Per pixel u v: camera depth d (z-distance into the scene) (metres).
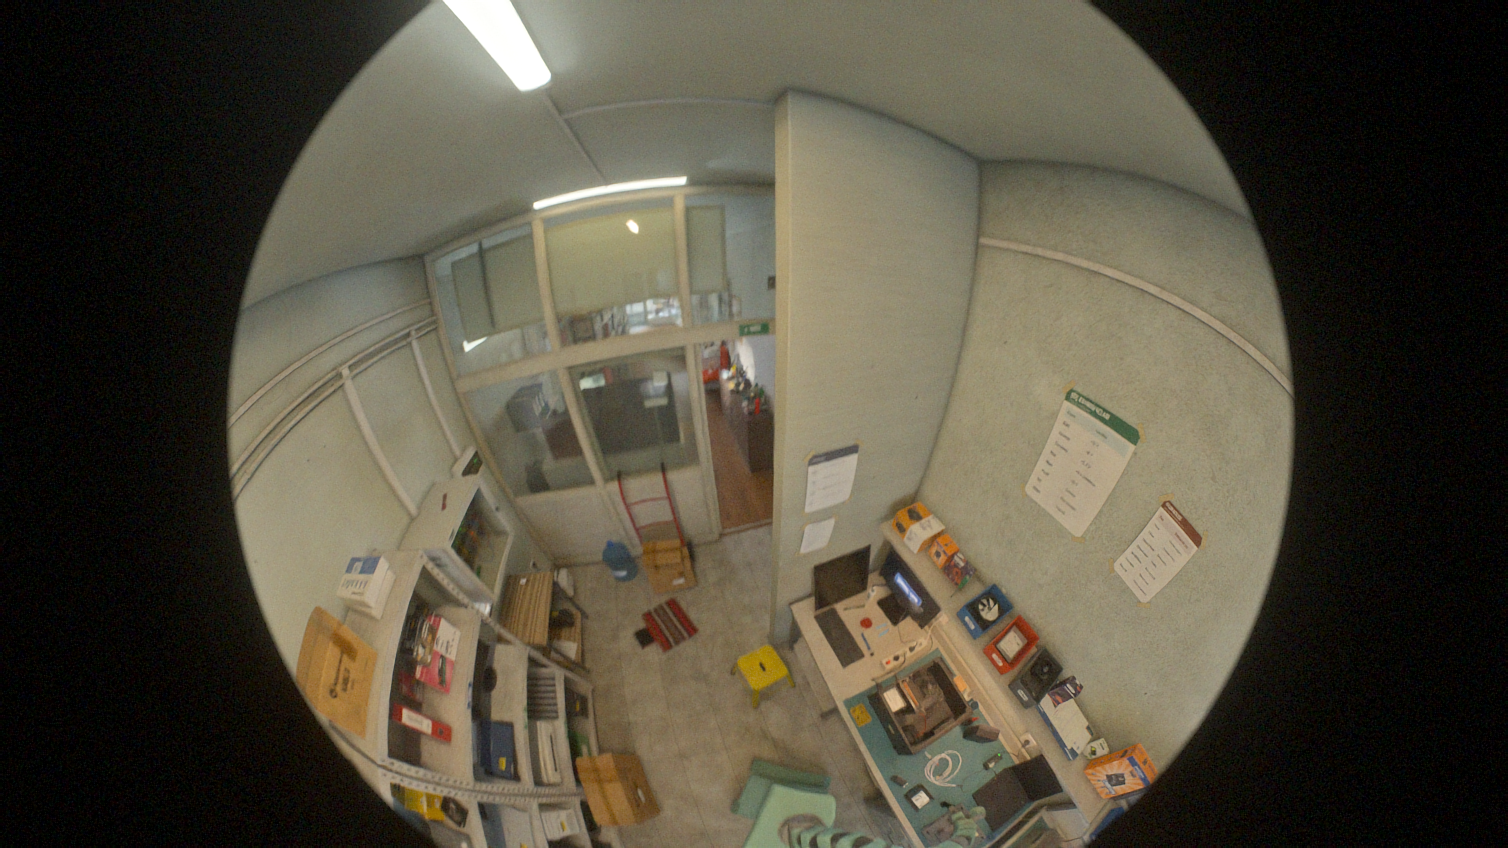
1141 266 0.280
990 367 0.932
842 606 1.557
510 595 1.506
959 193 0.702
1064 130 0.226
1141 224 0.223
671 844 0.526
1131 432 0.420
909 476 1.340
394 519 0.711
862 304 0.819
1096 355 0.512
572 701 1.218
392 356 0.802
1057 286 0.584
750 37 0.245
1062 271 0.549
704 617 2.254
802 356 0.845
